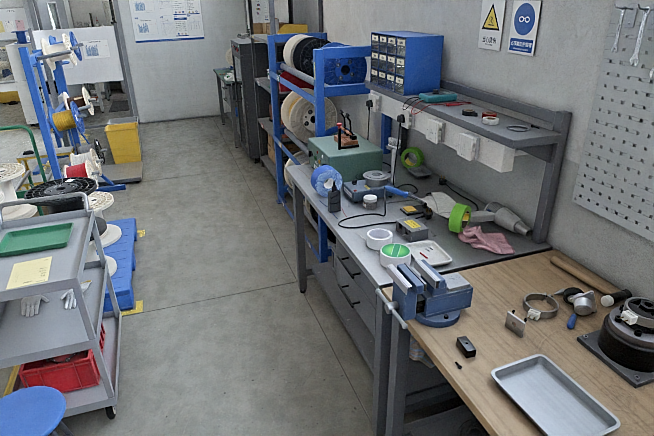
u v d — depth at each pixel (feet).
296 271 10.643
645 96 4.300
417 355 7.057
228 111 24.812
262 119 16.308
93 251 9.532
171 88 23.381
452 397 6.674
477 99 6.876
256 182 15.763
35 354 5.896
